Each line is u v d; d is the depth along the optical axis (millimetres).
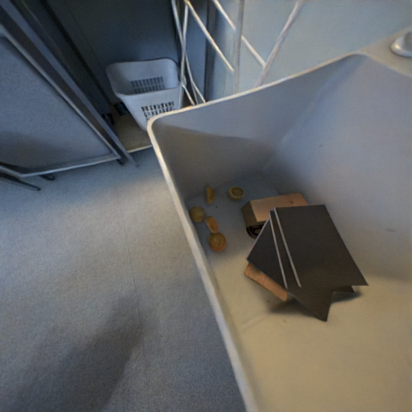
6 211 1002
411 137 247
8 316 793
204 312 803
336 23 357
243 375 99
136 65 961
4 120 727
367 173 293
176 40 1049
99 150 985
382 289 330
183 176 359
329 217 359
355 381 213
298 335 286
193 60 1038
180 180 368
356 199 319
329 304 304
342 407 198
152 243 945
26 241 930
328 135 324
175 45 1110
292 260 313
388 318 273
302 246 326
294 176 427
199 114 223
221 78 784
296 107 313
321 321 297
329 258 321
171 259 908
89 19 917
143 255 912
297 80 255
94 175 1146
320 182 367
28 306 805
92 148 953
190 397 690
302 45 415
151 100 899
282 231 338
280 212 354
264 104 265
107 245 931
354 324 276
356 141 292
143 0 931
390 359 225
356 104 280
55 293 825
